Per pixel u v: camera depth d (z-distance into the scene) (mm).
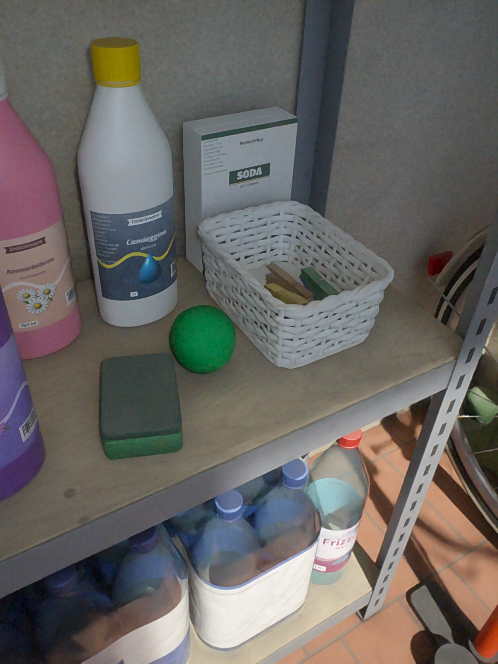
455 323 996
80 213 635
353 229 884
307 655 911
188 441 493
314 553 753
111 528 447
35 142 472
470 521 1113
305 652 914
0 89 432
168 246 578
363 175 830
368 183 845
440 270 998
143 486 455
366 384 557
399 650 922
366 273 598
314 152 751
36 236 493
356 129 774
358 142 789
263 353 582
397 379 565
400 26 717
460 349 605
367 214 882
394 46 729
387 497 1148
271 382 554
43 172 476
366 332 611
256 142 632
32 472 448
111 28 545
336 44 657
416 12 717
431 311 1142
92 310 631
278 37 640
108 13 537
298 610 833
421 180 902
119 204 518
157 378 506
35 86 539
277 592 751
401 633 943
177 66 599
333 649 919
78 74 553
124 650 648
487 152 949
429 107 822
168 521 745
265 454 503
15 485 437
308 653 913
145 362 521
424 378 579
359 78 729
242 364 572
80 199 626
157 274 582
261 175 661
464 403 1332
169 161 533
